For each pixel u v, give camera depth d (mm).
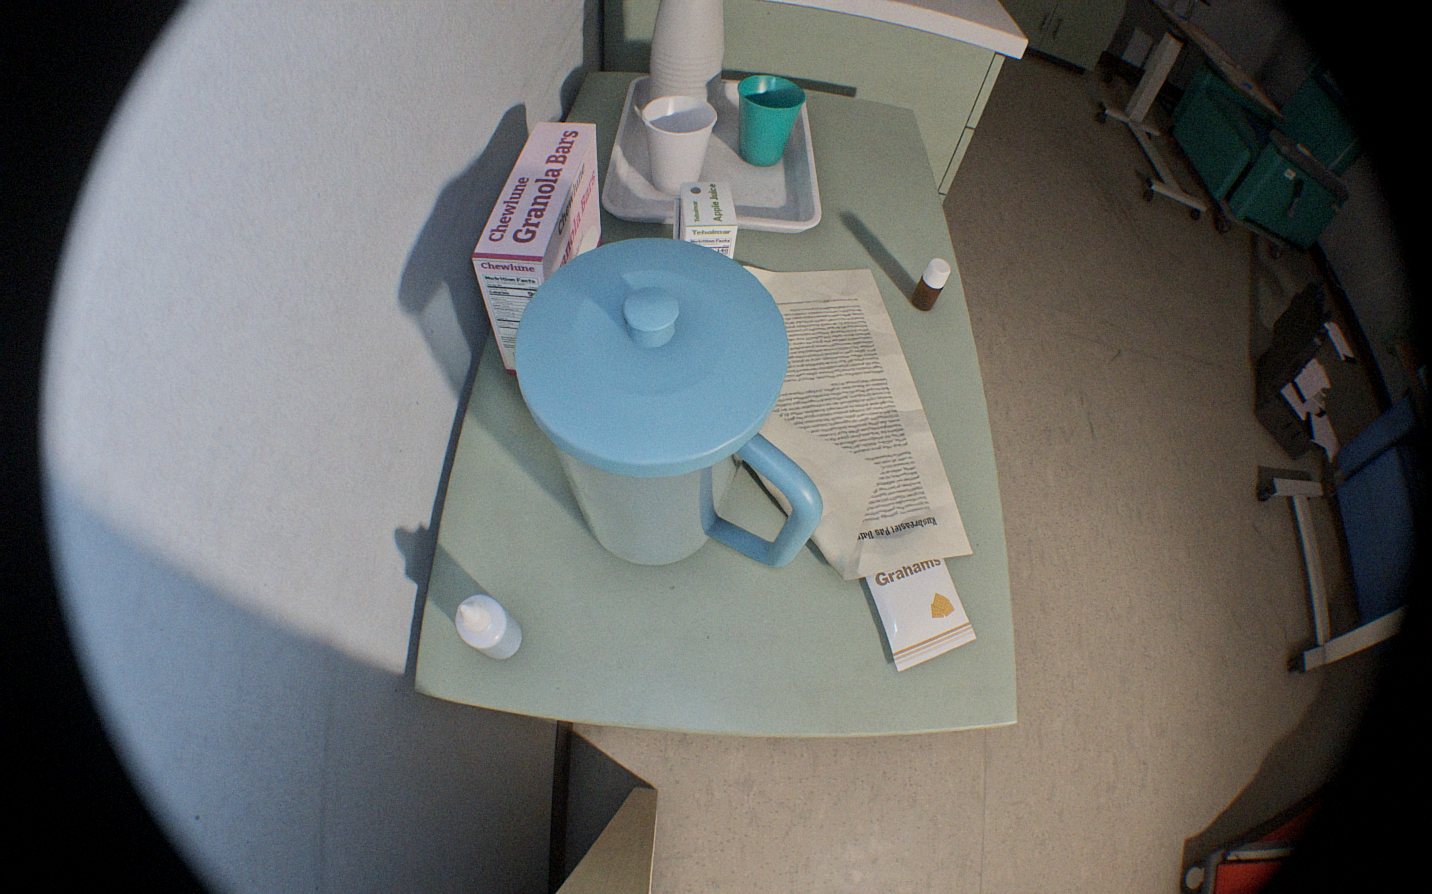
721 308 289
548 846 858
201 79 125
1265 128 1984
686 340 278
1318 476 1582
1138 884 938
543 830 827
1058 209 1969
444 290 416
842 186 634
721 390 270
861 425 496
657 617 409
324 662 263
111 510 117
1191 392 1648
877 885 962
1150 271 1902
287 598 232
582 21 658
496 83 433
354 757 283
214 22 119
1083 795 1060
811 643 412
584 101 669
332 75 211
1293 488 1409
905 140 696
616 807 1001
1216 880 792
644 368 269
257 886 154
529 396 262
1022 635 1236
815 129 682
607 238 562
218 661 172
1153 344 1718
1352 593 1357
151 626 132
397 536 368
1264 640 1259
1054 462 1454
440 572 403
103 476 113
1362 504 1238
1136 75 2700
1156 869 954
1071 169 2131
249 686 192
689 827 998
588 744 1053
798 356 520
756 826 1010
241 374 193
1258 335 1876
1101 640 1241
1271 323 1942
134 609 124
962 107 843
